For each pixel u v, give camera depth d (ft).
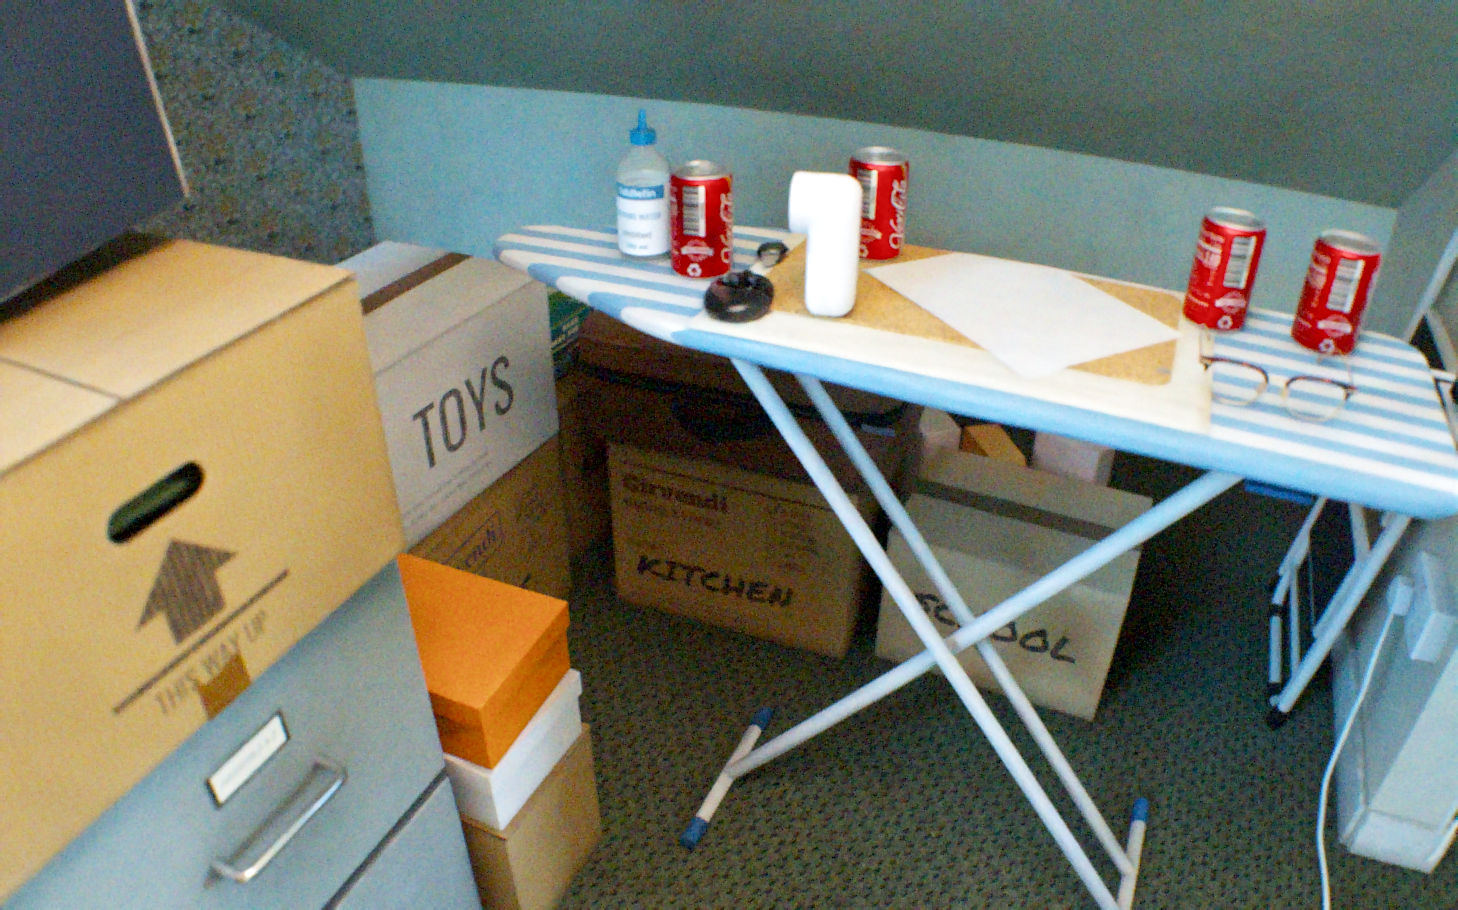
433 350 4.798
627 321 3.566
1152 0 4.981
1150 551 6.942
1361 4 4.386
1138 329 3.372
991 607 5.557
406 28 8.256
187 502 2.311
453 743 3.872
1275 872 4.714
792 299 3.541
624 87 8.807
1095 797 5.172
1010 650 5.641
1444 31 4.372
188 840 2.624
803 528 5.692
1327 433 2.847
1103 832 4.603
